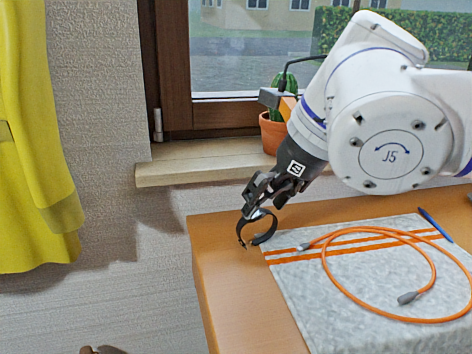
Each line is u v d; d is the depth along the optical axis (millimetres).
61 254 602
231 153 714
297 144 485
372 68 322
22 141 459
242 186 747
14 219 545
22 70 422
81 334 811
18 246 566
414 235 680
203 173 641
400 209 789
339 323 495
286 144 501
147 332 861
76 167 637
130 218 711
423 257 630
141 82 602
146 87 703
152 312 837
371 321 499
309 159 484
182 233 760
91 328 811
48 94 488
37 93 465
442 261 621
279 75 657
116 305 800
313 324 492
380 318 504
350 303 529
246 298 536
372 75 311
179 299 841
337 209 780
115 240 725
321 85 430
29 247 578
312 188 798
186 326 887
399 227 716
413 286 564
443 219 756
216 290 549
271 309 519
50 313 763
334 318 503
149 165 648
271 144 692
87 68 571
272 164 672
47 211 505
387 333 480
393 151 291
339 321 498
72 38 546
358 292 549
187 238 769
